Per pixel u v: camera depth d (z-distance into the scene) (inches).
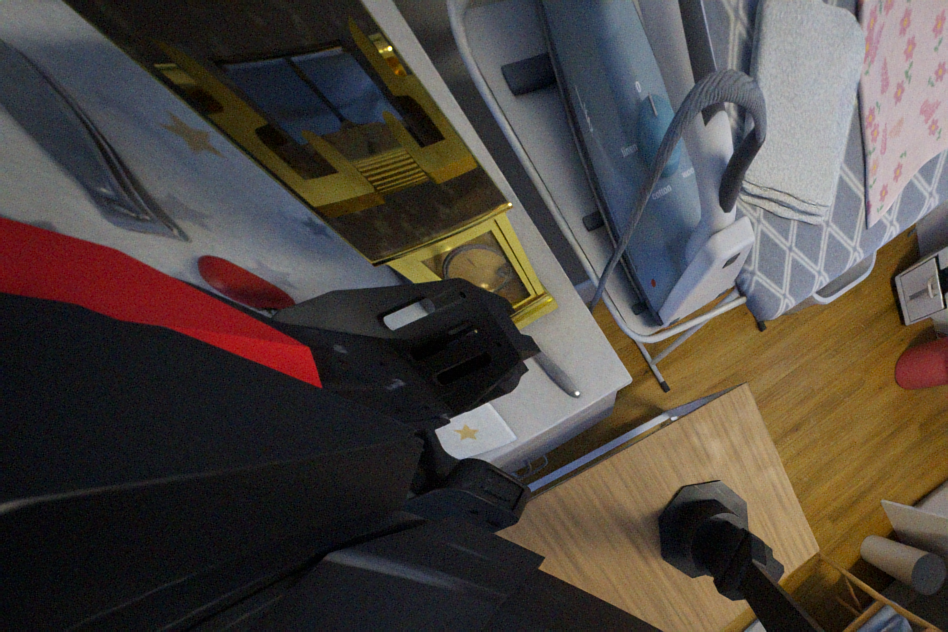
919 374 61.67
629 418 46.69
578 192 12.06
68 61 9.38
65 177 9.39
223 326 3.69
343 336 5.30
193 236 9.75
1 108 9.24
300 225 10.11
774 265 14.34
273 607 2.29
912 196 16.49
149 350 2.40
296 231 10.12
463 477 5.63
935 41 15.43
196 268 9.79
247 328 3.82
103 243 9.52
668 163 9.75
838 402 61.67
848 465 64.81
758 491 21.63
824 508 63.90
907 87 15.33
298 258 10.15
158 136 9.61
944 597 67.05
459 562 2.72
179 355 2.45
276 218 10.03
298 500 2.28
